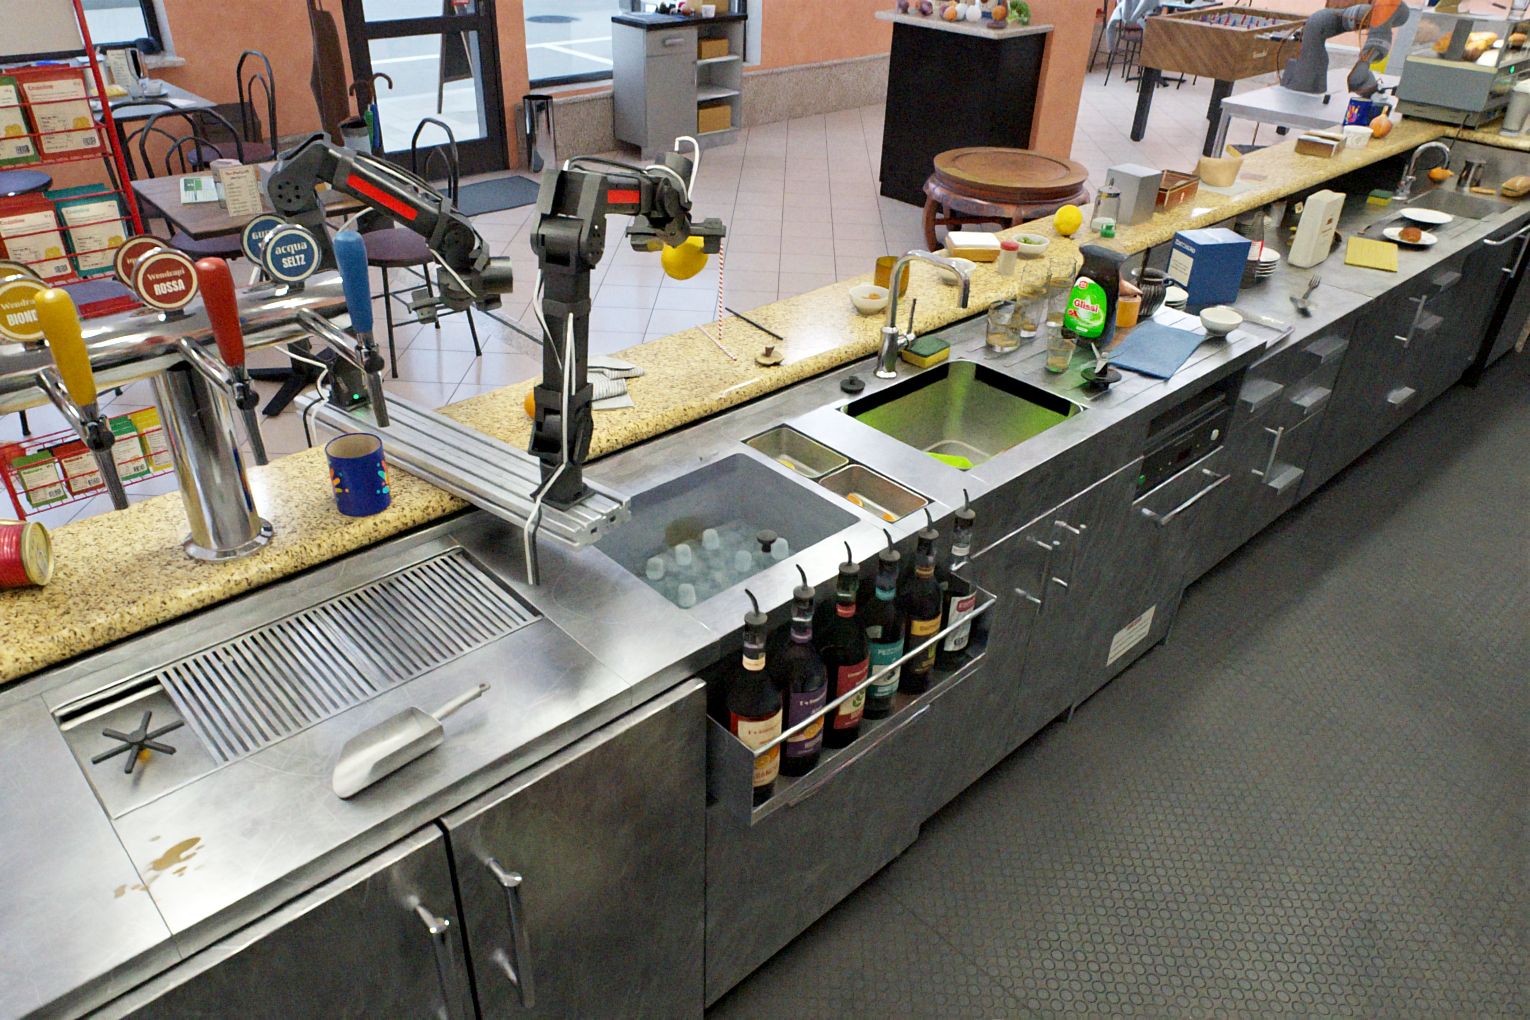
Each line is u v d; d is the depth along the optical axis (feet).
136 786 4.217
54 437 12.312
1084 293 7.729
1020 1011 6.653
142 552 5.024
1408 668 9.583
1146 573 8.629
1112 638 8.787
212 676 4.619
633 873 5.125
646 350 7.149
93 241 9.250
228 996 3.724
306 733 4.343
